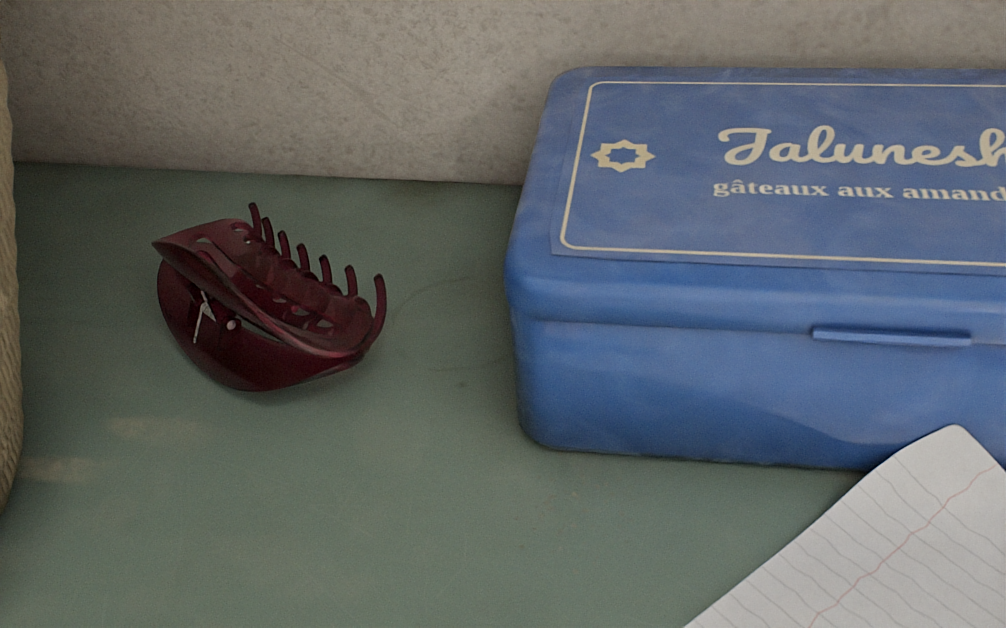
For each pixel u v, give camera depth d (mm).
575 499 309
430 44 422
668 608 277
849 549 286
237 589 292
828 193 301
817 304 267
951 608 269
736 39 394
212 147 480
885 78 355
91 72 466
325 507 314
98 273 423
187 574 298
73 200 471
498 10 406
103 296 410
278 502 317
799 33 387
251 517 313
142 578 298
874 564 282
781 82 359
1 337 274
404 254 418
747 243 285
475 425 337
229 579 295
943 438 289
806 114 339
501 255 412
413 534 303
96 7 444
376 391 354
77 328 395
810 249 280
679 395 297
